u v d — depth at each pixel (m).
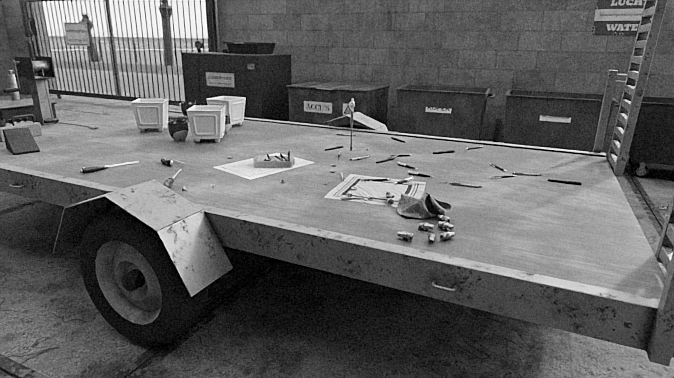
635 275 1.201
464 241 1.390
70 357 1.602
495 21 5.042
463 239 1.404
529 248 1.350
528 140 4.199
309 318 1.851
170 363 1.580
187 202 1.574
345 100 4.831
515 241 1.397
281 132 3.035
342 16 5.790
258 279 2.149
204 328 1.775
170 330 1.540
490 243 1.379
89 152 2.405
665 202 3.336
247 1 6.327
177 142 2.680
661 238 1.312
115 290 1.692
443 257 1.257
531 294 1.147
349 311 1.904
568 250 1.341
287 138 2.848
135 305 1.687
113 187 1.804
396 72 5.684
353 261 1.355
